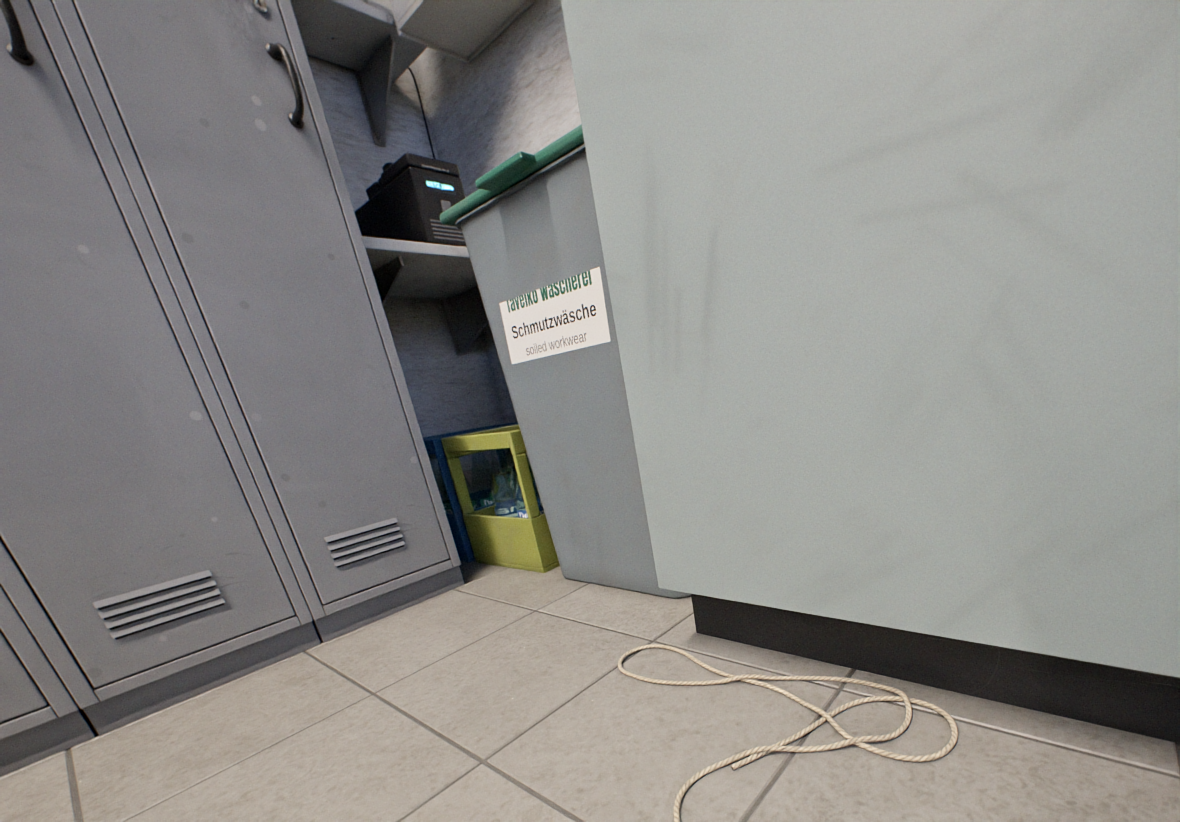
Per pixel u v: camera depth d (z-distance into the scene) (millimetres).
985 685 554
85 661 732
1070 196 337
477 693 721
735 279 493
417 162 1081
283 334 870
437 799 532
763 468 546
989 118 347
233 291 815
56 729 724
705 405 563
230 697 815
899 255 406
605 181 541
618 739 583
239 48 792
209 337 799
